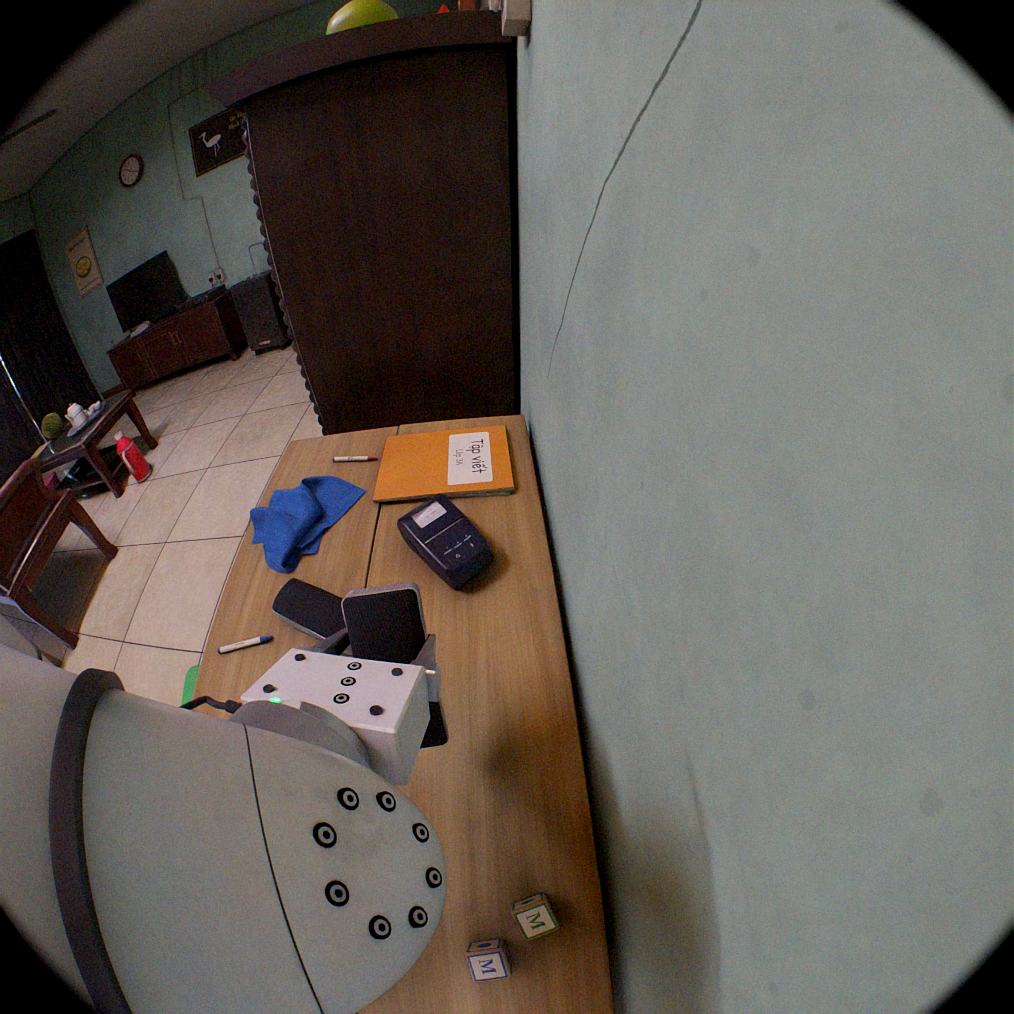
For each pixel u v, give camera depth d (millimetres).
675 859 137
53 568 1108
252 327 2377
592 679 336
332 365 772
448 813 299
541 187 344
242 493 1430
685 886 120
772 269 72
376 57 289
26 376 1472
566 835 283
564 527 443
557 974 182
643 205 133
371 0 216
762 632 98
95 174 962
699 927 97
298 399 1953
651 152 110
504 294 701
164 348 2269
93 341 2198
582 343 282
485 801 308
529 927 201
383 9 241
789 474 84
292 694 155
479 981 162
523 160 438
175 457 1674
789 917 52
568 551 427
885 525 53
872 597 56
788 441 83
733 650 113
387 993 157
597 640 312
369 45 262
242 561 503
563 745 346
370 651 233
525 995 166
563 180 251
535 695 383
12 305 1006
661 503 172
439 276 658
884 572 53
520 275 658
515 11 181
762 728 92
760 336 86
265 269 2382
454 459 621
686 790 138
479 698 382
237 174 1673
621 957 187
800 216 55
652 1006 106
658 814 167
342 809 61
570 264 281
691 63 58
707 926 91
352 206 520
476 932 215
